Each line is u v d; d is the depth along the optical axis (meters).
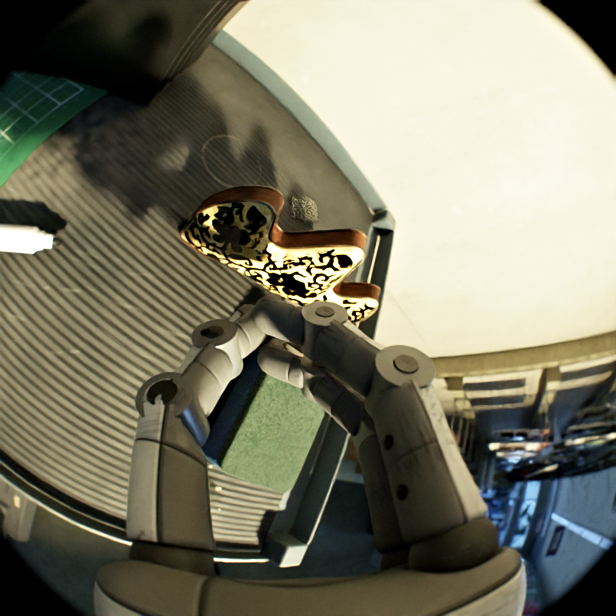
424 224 0.404
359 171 0.324
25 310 0.076
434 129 0.263
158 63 0.096
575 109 0.108
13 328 0.069
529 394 0.629
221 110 0.193
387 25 0.153
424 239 0.430
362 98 0.261
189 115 0.167
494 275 0.423
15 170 0.059
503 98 0.173
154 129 0.143
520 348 0.563
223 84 0.196
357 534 1.524
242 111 0.212
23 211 0.072
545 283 0.371
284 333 0.092
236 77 0.210
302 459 0.166
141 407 0.060
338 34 0.183
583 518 1.138
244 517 0.152
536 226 0.297
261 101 0.235
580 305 0.352
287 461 0.156
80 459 0.085
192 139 0.169
